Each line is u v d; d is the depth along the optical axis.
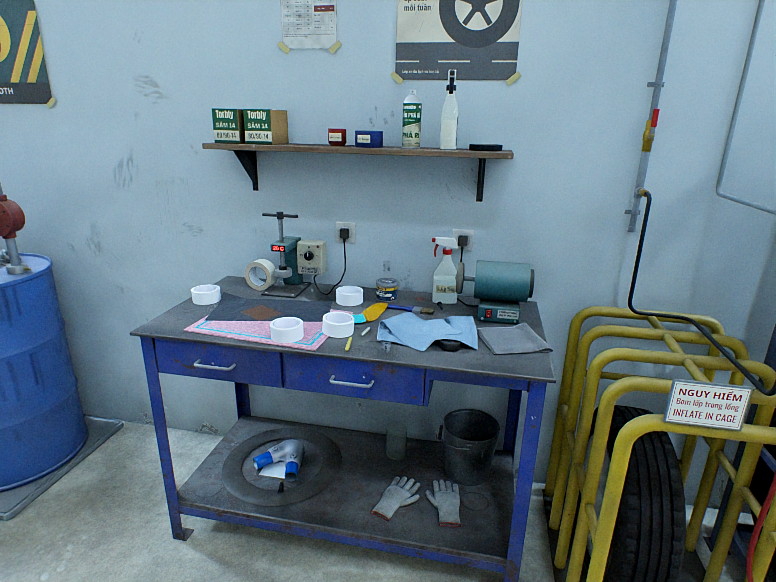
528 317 1.717
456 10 1.629
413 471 1.948
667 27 1.500
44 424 2.051
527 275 1.606
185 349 1.525
